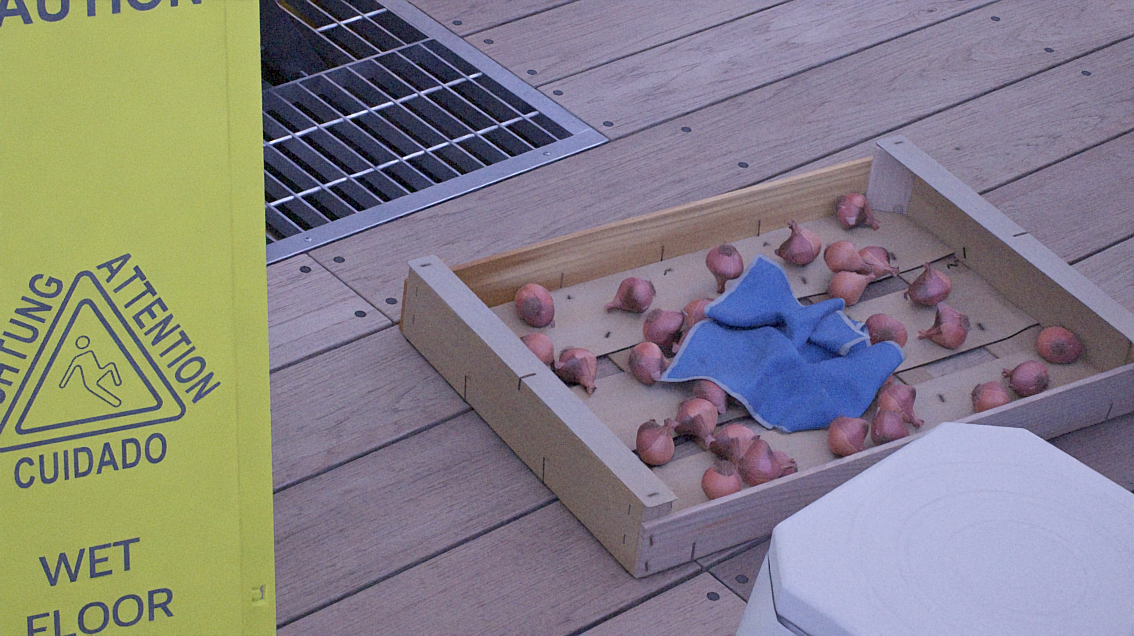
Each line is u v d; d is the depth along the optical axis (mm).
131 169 1871
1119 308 2686
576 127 3008
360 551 2385
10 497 1929
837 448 2548
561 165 2940
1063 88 3206
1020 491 1810
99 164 1859
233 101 1893
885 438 2552
